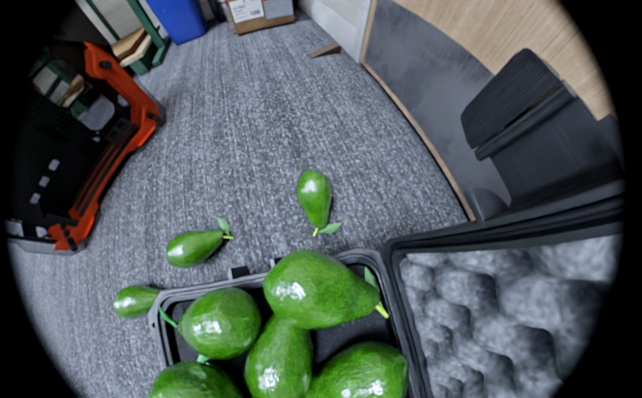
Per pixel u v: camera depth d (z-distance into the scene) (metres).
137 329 0.245
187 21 0.556
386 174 0.370
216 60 0.548
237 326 0.115
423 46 0.273
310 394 0.119
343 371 0.117
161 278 0.288
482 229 0.067
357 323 0.171
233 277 0.183
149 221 0.330
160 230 0.324
